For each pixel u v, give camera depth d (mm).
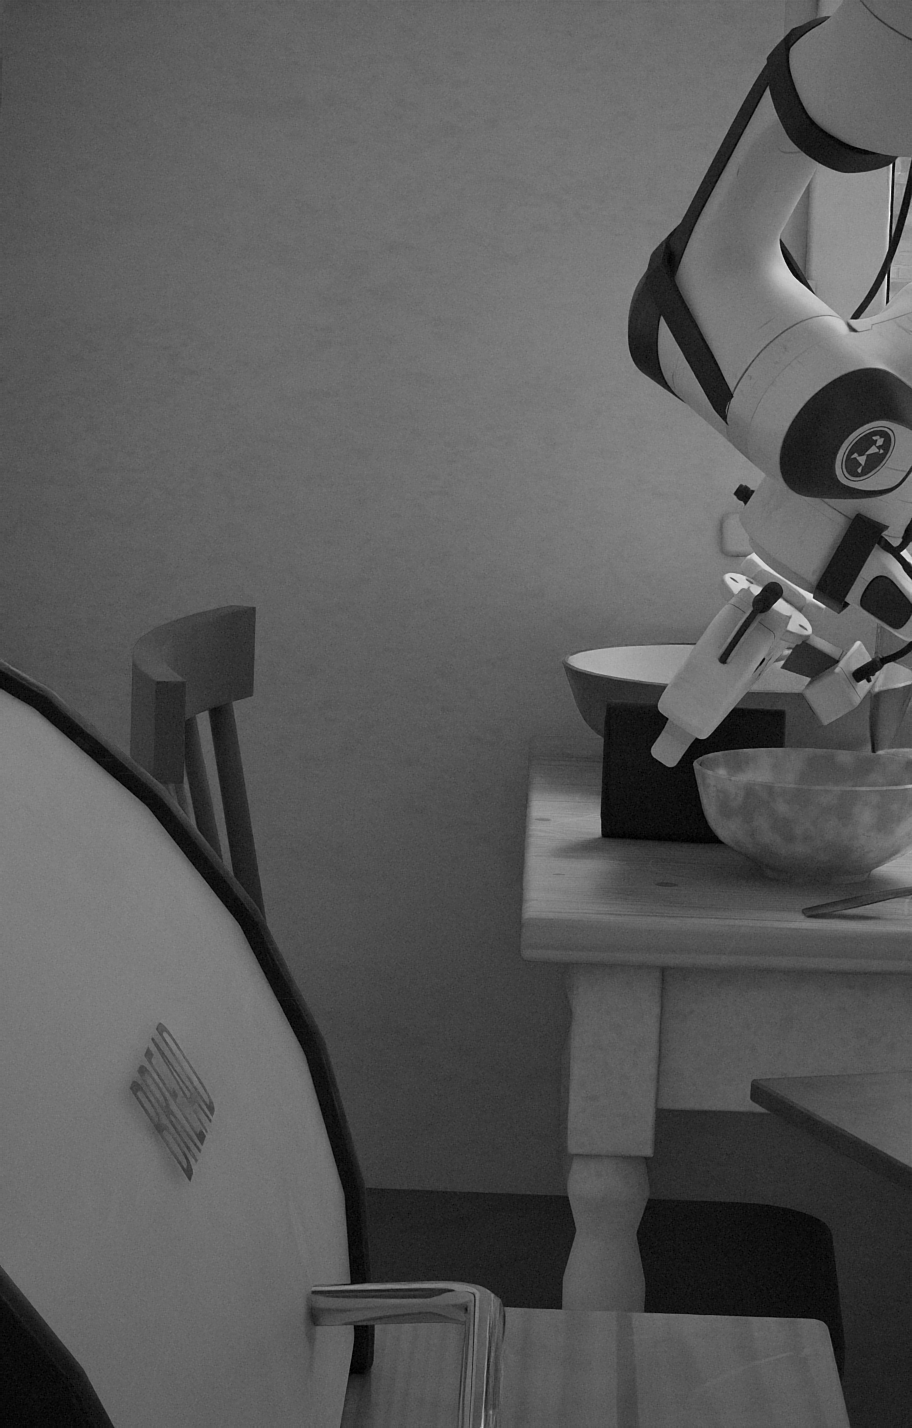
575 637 2921
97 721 2937
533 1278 2556
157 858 884
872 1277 2983
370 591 2919
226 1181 764
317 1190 877
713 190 2307
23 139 2878
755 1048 2276
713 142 2869
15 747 863
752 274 2328
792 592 2467
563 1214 2711
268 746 2937
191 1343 672
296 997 921
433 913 2951
